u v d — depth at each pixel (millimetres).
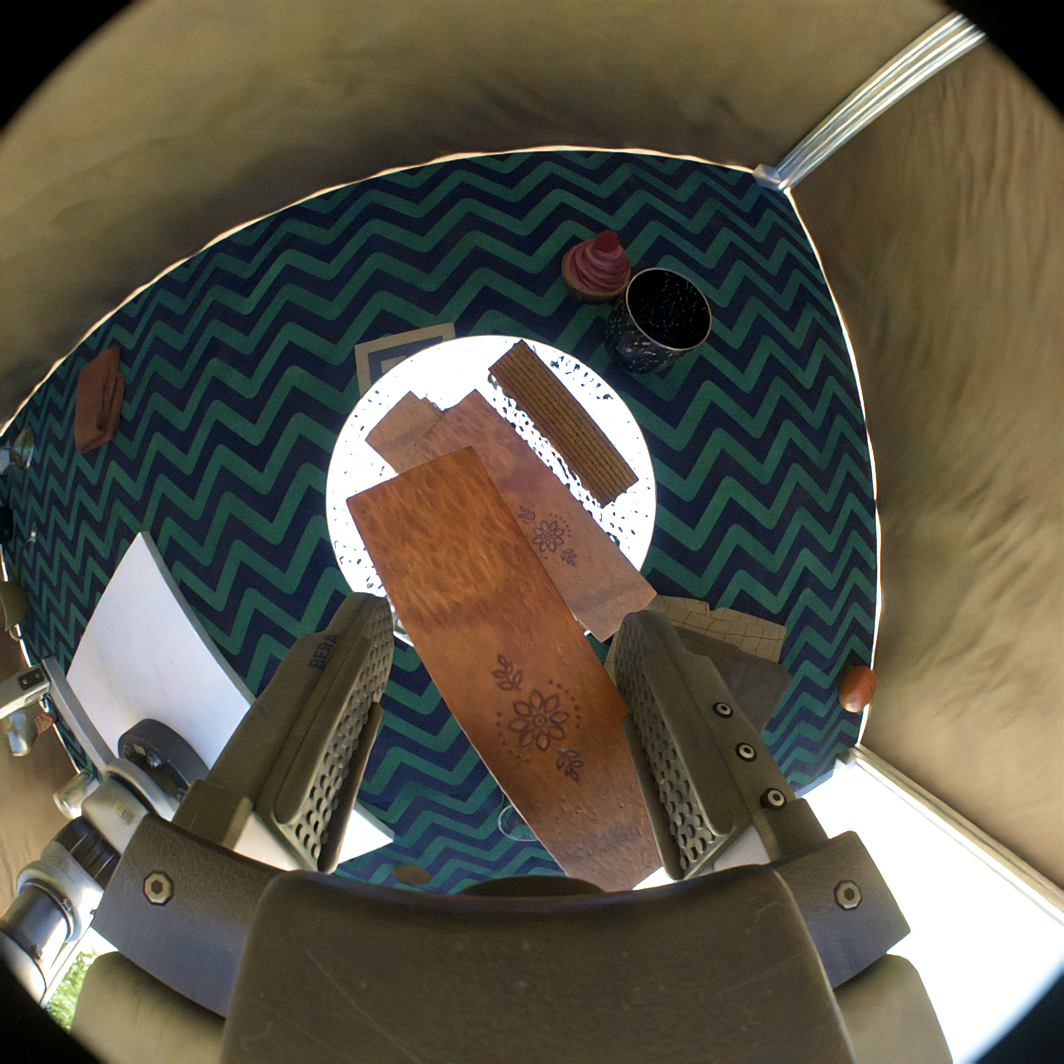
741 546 380
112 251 162
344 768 68
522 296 323
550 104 226
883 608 419
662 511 365
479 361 310
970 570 259
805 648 411
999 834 138
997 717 201
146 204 143
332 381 313
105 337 249
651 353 263
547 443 339
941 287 196
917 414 297
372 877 387
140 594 289
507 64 162
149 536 296
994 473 209
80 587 286
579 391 324
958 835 194
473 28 114
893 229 215
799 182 304
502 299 321
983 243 115
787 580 394
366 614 90
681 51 139
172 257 241
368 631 87
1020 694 172
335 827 56
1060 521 128
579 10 99
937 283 199
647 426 353
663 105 225
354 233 291
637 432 327
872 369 348
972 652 256
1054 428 118
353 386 316
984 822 171
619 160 308
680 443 358
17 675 142
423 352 297
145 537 289
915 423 304
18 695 133
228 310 283
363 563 319
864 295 309
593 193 313
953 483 269
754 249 340
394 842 381
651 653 88
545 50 148
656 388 349
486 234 309
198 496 306
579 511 191
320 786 56
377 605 96
